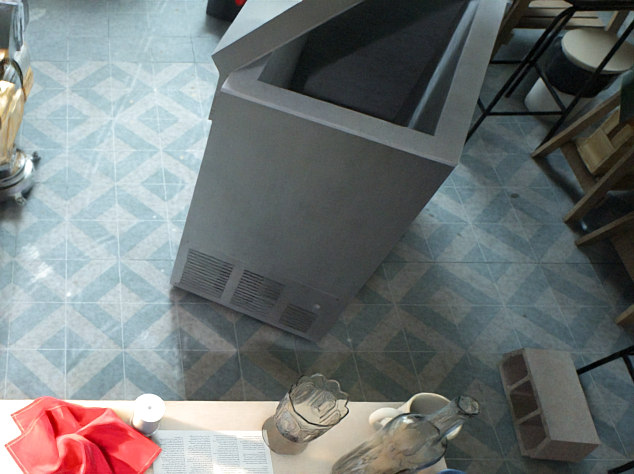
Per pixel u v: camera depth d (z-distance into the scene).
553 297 2.099
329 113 1.335
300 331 1.964
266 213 1.620
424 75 1.963
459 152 1.280
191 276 1.994
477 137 2.484
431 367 1.959
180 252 1.921
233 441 0.894
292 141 1.403
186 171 2.372
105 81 2.629
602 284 2.129
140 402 0.853
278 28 1.207
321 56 2.186
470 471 1.791
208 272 2.104
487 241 2.217
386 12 1.973
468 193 2.332
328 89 2.274
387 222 1.464
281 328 1.999
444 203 2.306
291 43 1.742
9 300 2.068
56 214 2.258
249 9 1.358
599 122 2.536
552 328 2.037
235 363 1.959
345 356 1.976
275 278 1.812
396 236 1.485
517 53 2.755
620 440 1.844
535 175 2.383
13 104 2.137
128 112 2.534
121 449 0.875
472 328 2.034
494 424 1.865
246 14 1.347
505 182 2.363
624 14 2.572
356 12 2.014
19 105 2.217
